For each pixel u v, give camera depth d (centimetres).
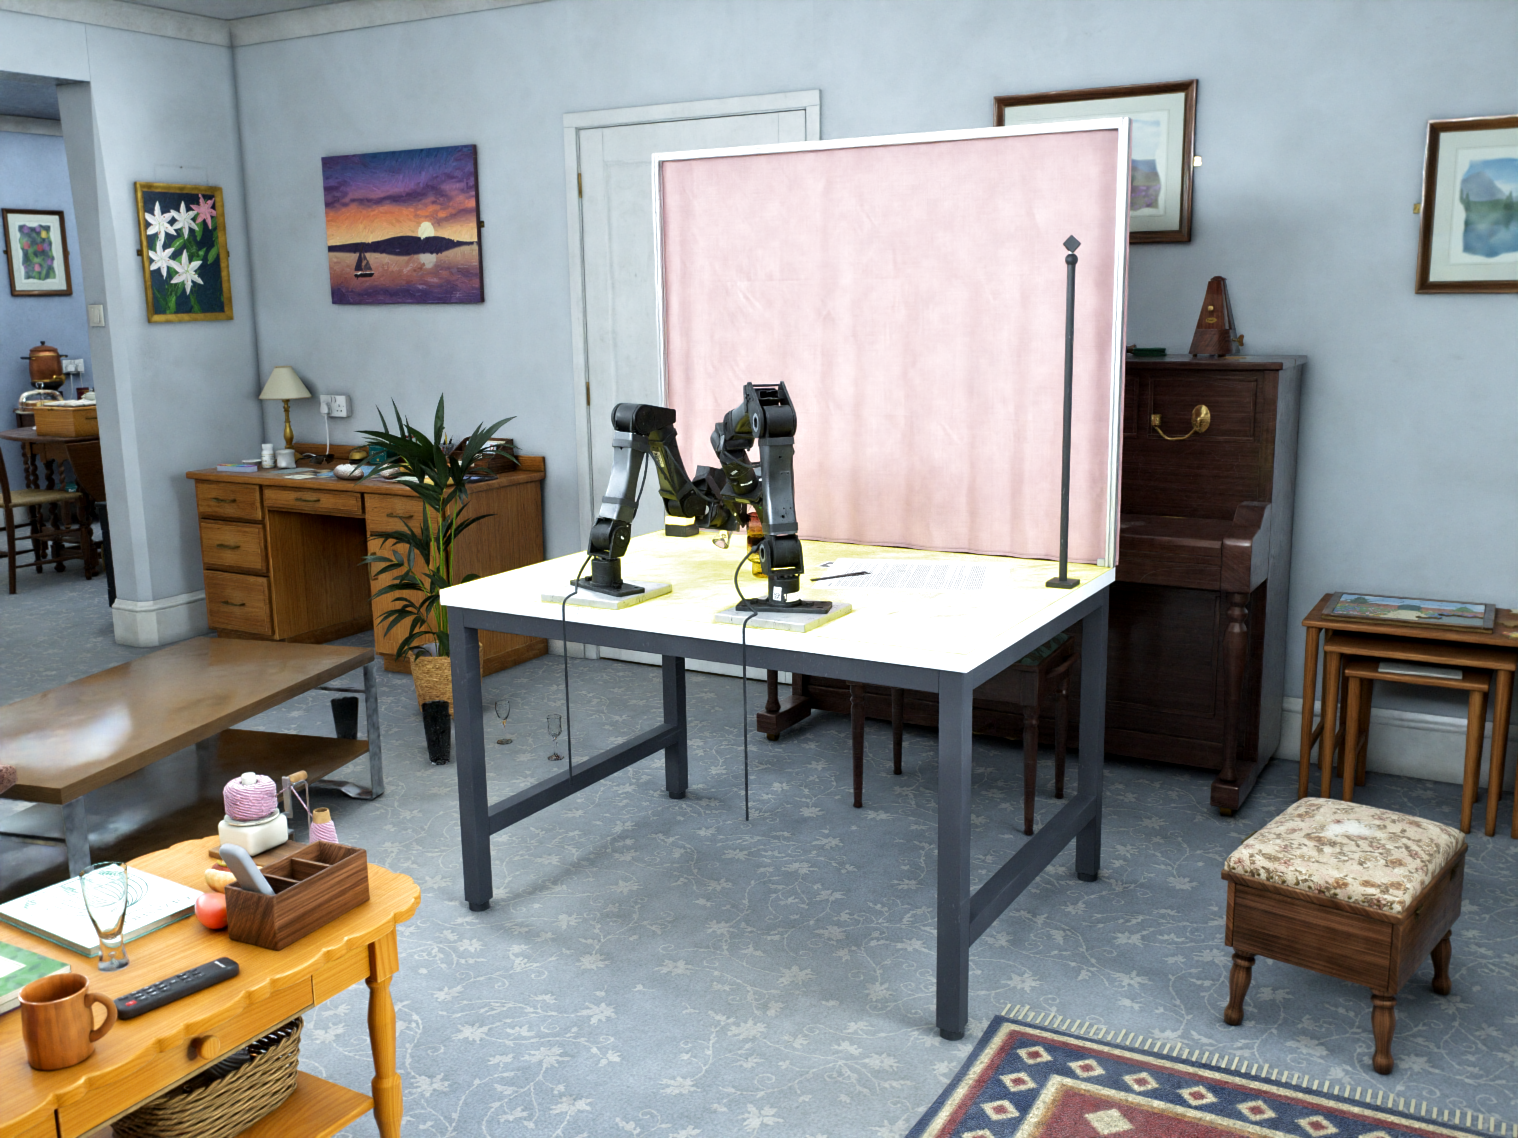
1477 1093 254.4
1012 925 324.2
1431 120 383.3
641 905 338.2
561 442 555.1
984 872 353.6
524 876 356.1
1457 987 292.4
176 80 585.2
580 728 475.5
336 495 541.2
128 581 596.0
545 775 430.0
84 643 605.0
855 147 351.9
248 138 611.9
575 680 534.1
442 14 546.4
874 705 463.4
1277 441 386.0
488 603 315.4
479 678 328.0
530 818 395.2
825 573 332.7
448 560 520.7
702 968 306.3
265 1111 224.2
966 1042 274.6
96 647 597.7
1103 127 316.7
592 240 531.0
